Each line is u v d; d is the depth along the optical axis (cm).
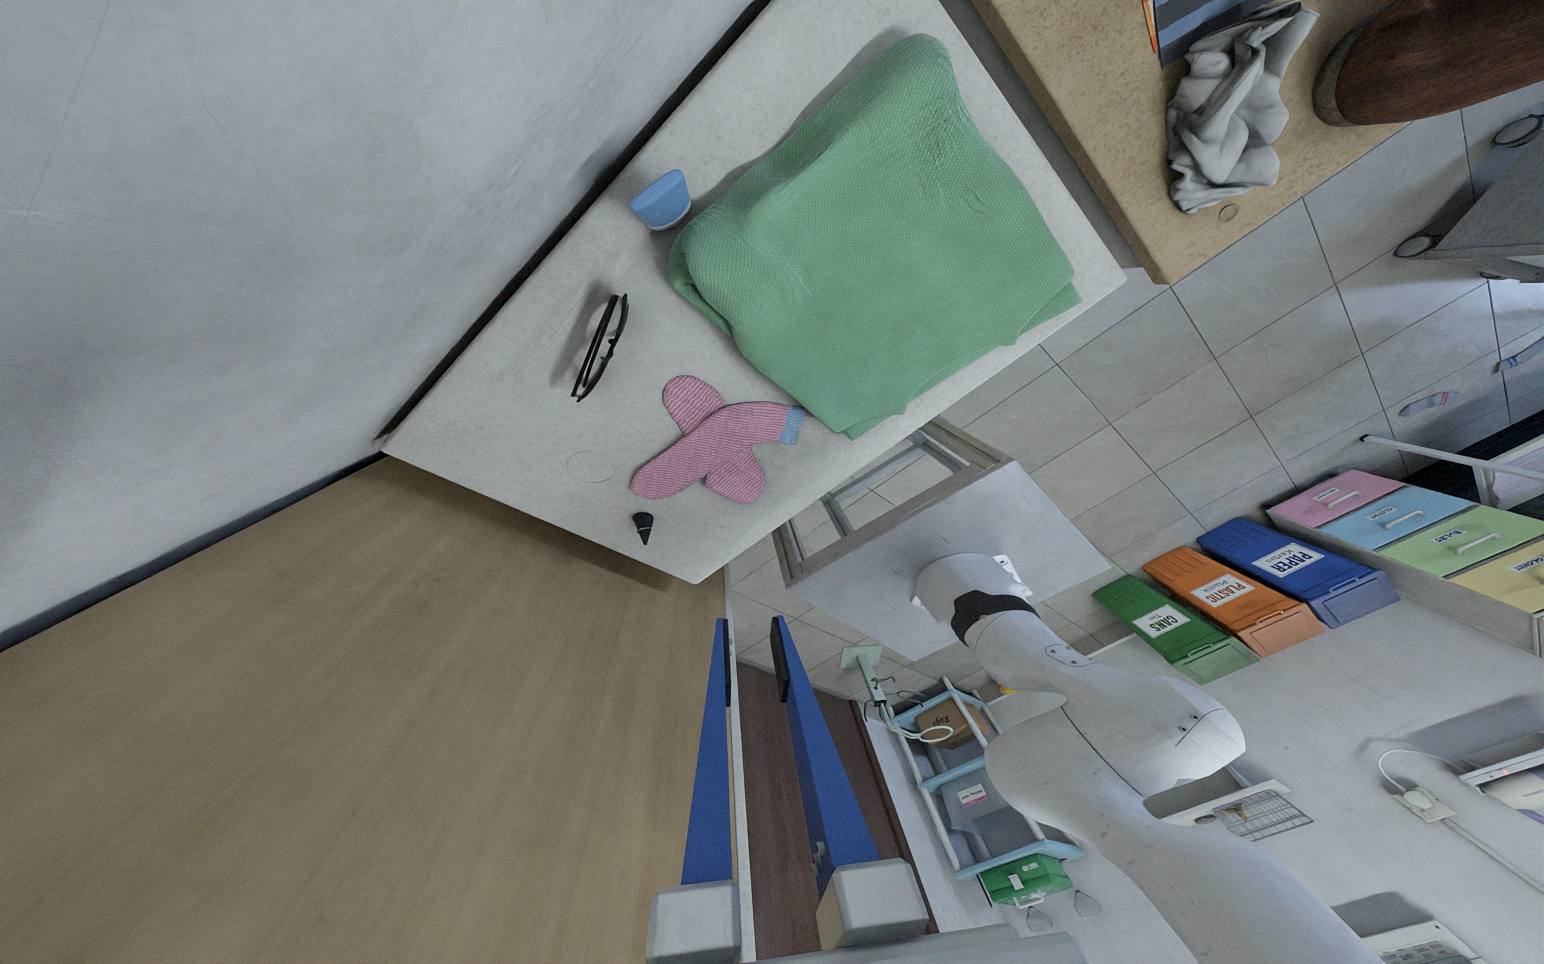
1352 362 162.7
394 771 32.6
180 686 29.4
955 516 70.2
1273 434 177.8
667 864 38.8
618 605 61.1
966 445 76.1
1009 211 41.4
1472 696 152.5
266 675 32.5
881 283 45.1
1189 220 50.6
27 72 10.3
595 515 59.2
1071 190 53.3
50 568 25.6
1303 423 176.4
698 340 48.1
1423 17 36.8
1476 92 37.9
